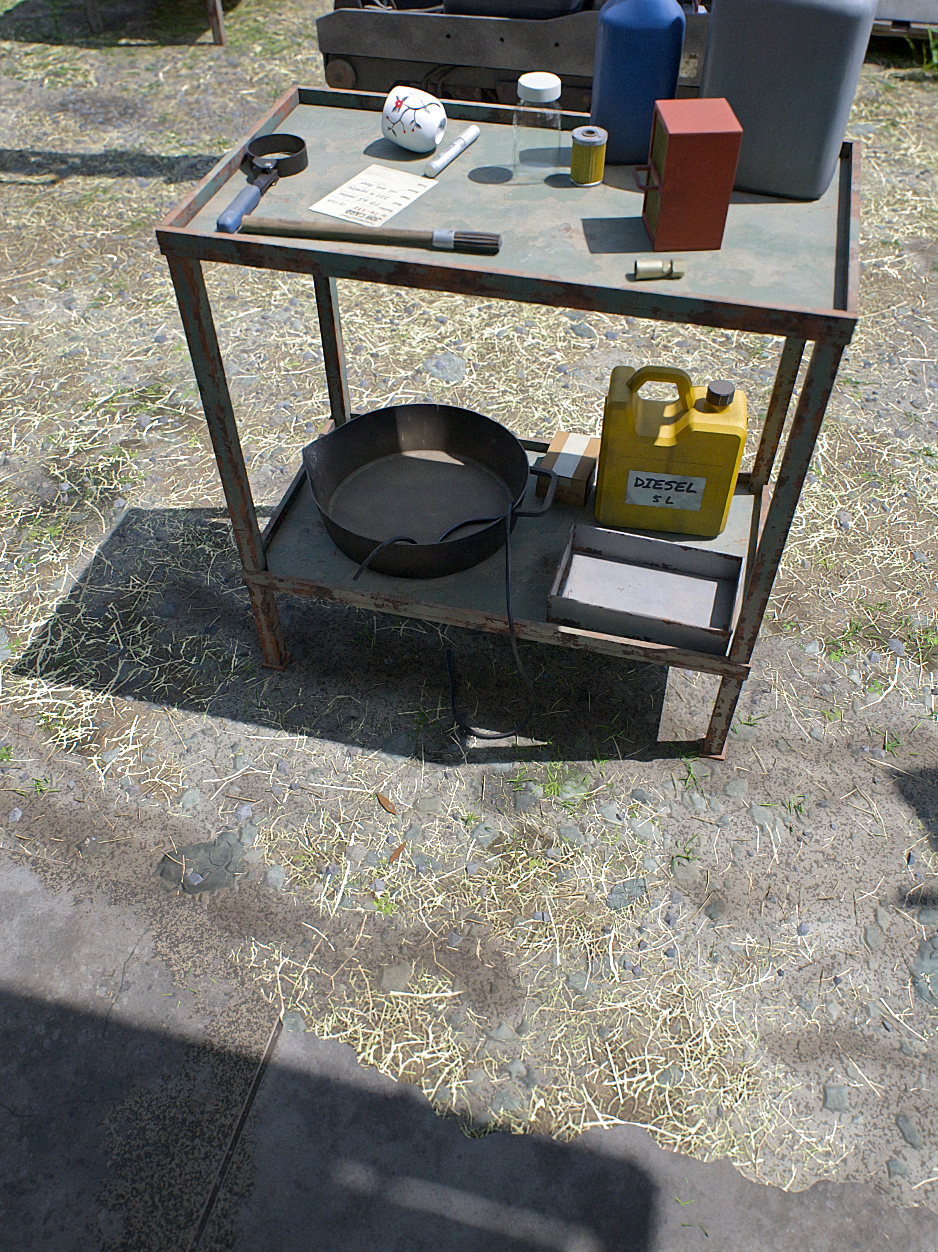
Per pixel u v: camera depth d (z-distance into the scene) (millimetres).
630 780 1671
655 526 1730
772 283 1175
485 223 1276
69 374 2451
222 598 1952
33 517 2110
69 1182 1275
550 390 2394
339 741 1727
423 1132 1311
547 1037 1389
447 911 1519
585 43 2502
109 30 4014
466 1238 1231
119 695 1796
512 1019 1406
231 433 1458
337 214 1292
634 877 1555
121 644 1876
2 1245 1229
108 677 1824
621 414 1574
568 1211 1250
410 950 1473
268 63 3764
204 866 1572
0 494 2159
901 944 1480
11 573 2001
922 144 3272
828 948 1477
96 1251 1225
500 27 2525
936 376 2421
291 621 1911
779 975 1450
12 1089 1349
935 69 3654
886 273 2739
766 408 2342
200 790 1664
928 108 3460
